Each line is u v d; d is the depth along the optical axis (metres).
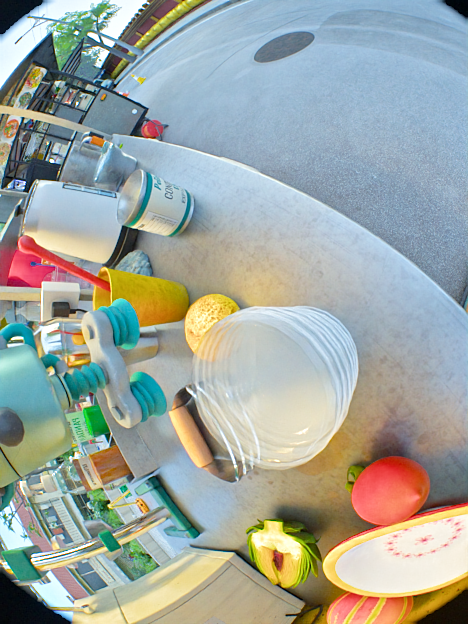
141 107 1.726
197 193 0.259
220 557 0.207
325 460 0.156
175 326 0.280
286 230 0.185
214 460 0.228
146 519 0.255
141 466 0.314
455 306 0.103
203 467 0.213
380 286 0.139
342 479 0.143
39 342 0.164
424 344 0.118
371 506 0.078
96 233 0.303
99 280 0.198
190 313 0.211
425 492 0.063
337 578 0.078
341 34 0.655
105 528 0.215
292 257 0.182
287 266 0.185
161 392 0.112
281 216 0.188
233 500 0.221
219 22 1.666
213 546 0.255
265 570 0.116
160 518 0.271
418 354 0.120
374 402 0.137
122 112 1.631
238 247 0.217
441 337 0.110
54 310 0.303
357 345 0.149
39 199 0.208
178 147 0.298
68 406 0.068
